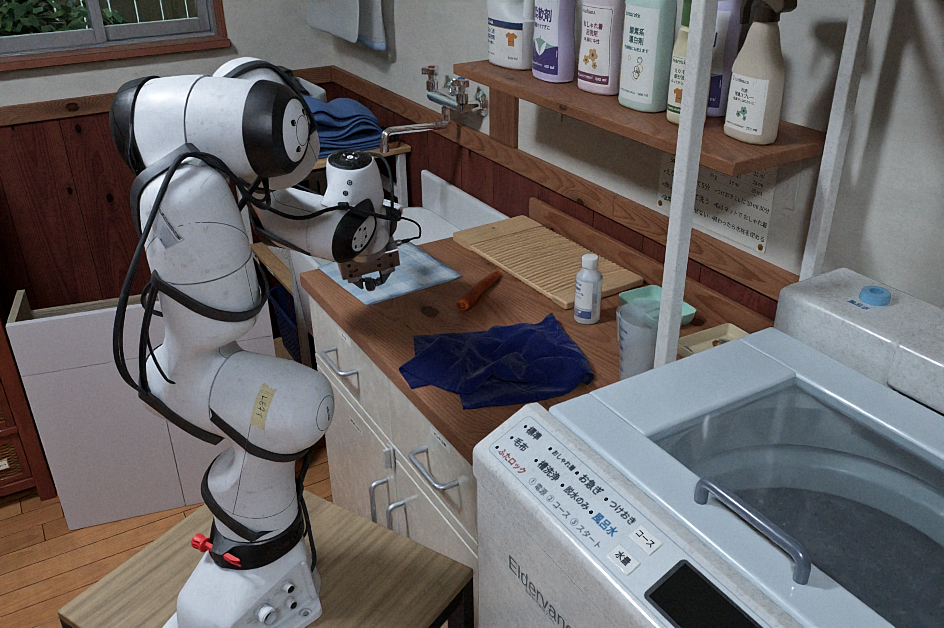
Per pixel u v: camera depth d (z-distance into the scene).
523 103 1.877
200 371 0.993
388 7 2.336
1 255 2.494
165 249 0.877
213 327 0.929
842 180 1.216
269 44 2.653
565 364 1.298
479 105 2.010
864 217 1.200
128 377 0.938
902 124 1.115
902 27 1.082
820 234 1.197
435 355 1.359
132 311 2.048
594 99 1.403
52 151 2.451
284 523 1.107
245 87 0.895
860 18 1.060
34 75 2.357
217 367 1.007
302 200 1.296
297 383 0.985
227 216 0.892
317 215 1.209
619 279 1.607
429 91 2.101
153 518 2.305
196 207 0.863
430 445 1.330
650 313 1.514
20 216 2.478
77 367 2.070
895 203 1.153
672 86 1.243
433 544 1.434
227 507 1.068
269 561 1.102
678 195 1.028
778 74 1.118
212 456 2.302
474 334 1.451
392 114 2.471
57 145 2.452
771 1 1.088
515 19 1.565
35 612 2.018
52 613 2.015
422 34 2.204
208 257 0.887
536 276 1.624
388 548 1.275
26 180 2.447
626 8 1.294
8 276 2.528
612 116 1.307
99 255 2.640
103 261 2.654
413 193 2.482
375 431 1.554
